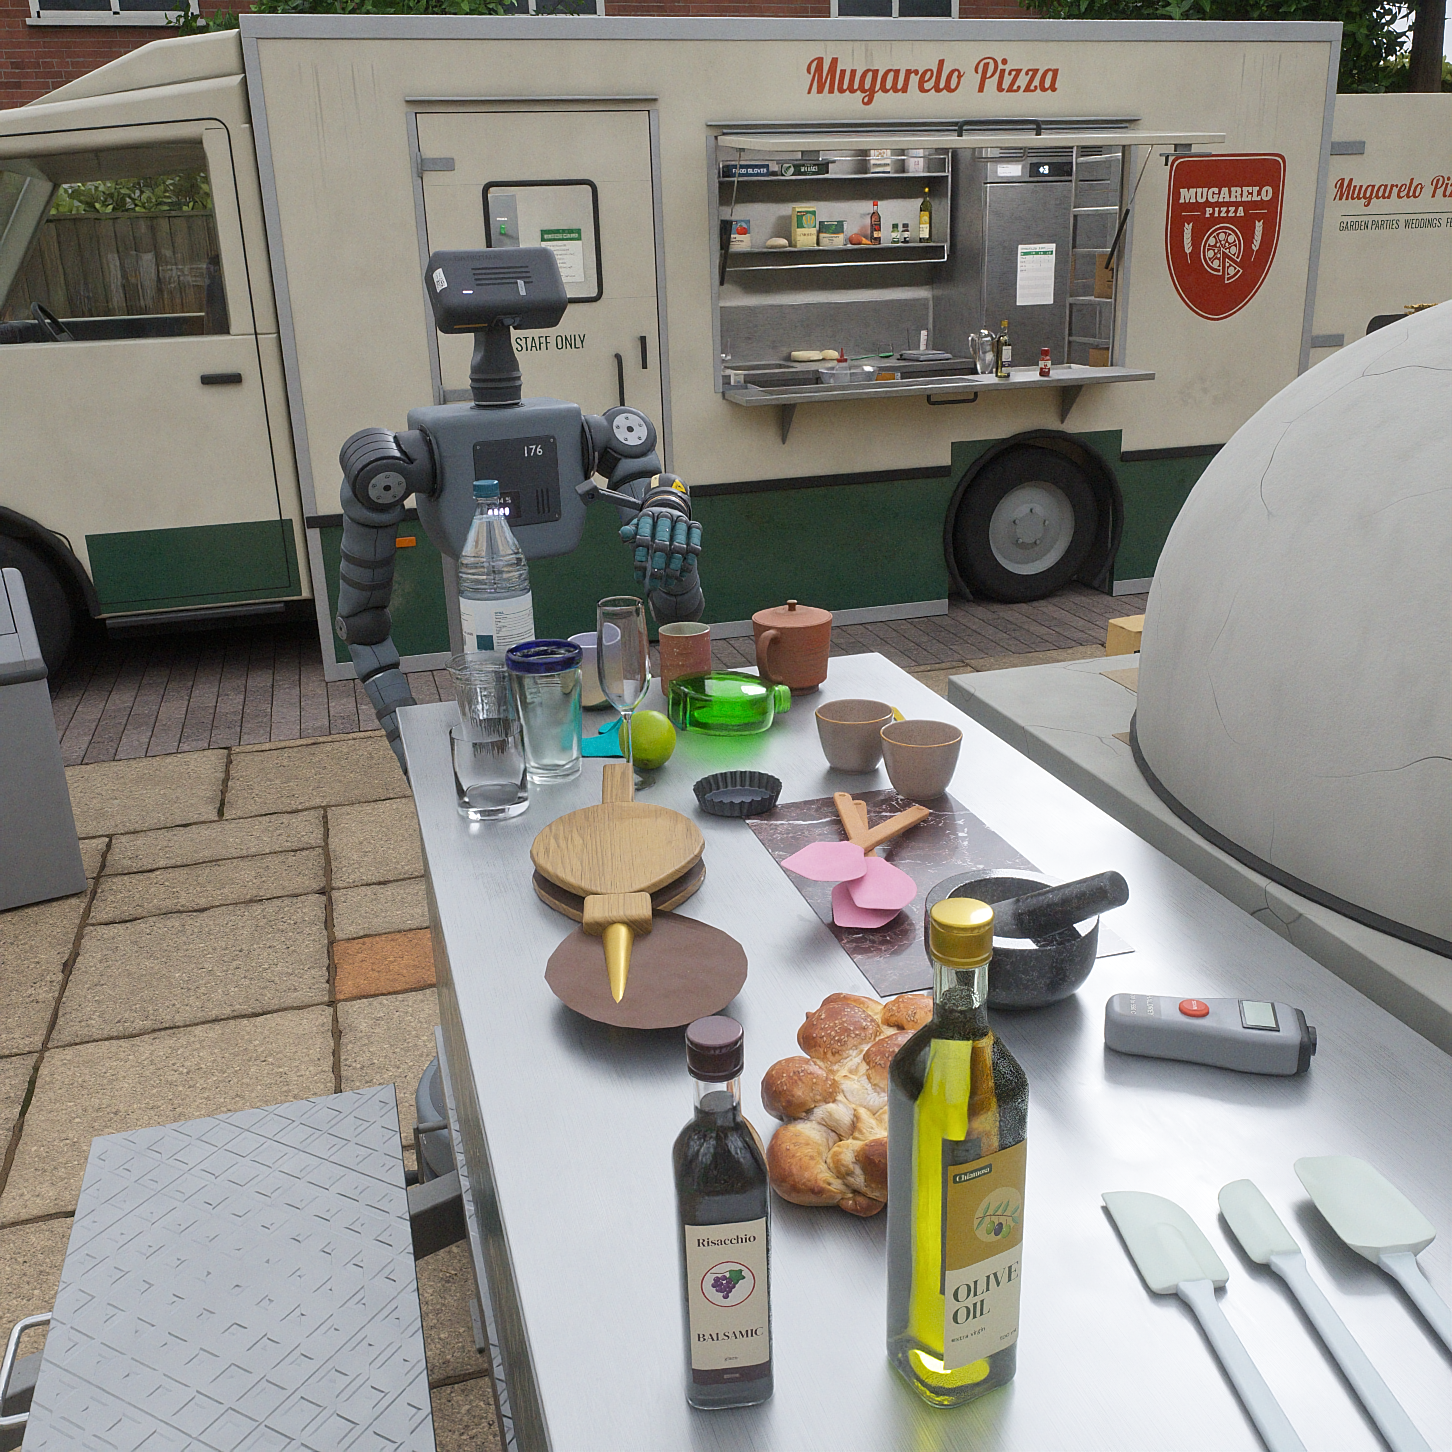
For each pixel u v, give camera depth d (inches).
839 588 233.04
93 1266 51.56
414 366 203.72
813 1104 36.59
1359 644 48.62
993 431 232.02
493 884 54.49
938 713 71.85
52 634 205.00
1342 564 50.00
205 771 179.58
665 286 210.10
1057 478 238.80
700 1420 29.62
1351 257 244.59
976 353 248.88
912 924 50.19
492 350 78.01
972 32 210.88
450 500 78.52
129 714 203.08
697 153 205.50
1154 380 237.30
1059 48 215.49
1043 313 292.64
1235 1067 40.87
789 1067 37.36
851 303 306.68
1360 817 48.78
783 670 74.22
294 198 192.65
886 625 235.25
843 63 207.31
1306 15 471.61
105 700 209.16
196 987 127.18
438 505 78.79
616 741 68.95
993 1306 29.12
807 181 296.49
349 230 195.79
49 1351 47.64
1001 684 76.28
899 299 309.39
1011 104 216.10
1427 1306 31.54
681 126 203.73
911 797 61.04
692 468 219.83
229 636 241.55
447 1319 87.15
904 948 48.55
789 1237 34.91
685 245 209.07
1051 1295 32.75
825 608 233.45
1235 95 225.70
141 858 154.54
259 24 184.96
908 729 62.70
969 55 212.04
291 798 169.92
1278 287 238.38
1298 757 50.86
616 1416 29.79
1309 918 50.13
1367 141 238.61
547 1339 31.93
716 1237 28.31
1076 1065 41.61
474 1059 42.92
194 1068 114.65
